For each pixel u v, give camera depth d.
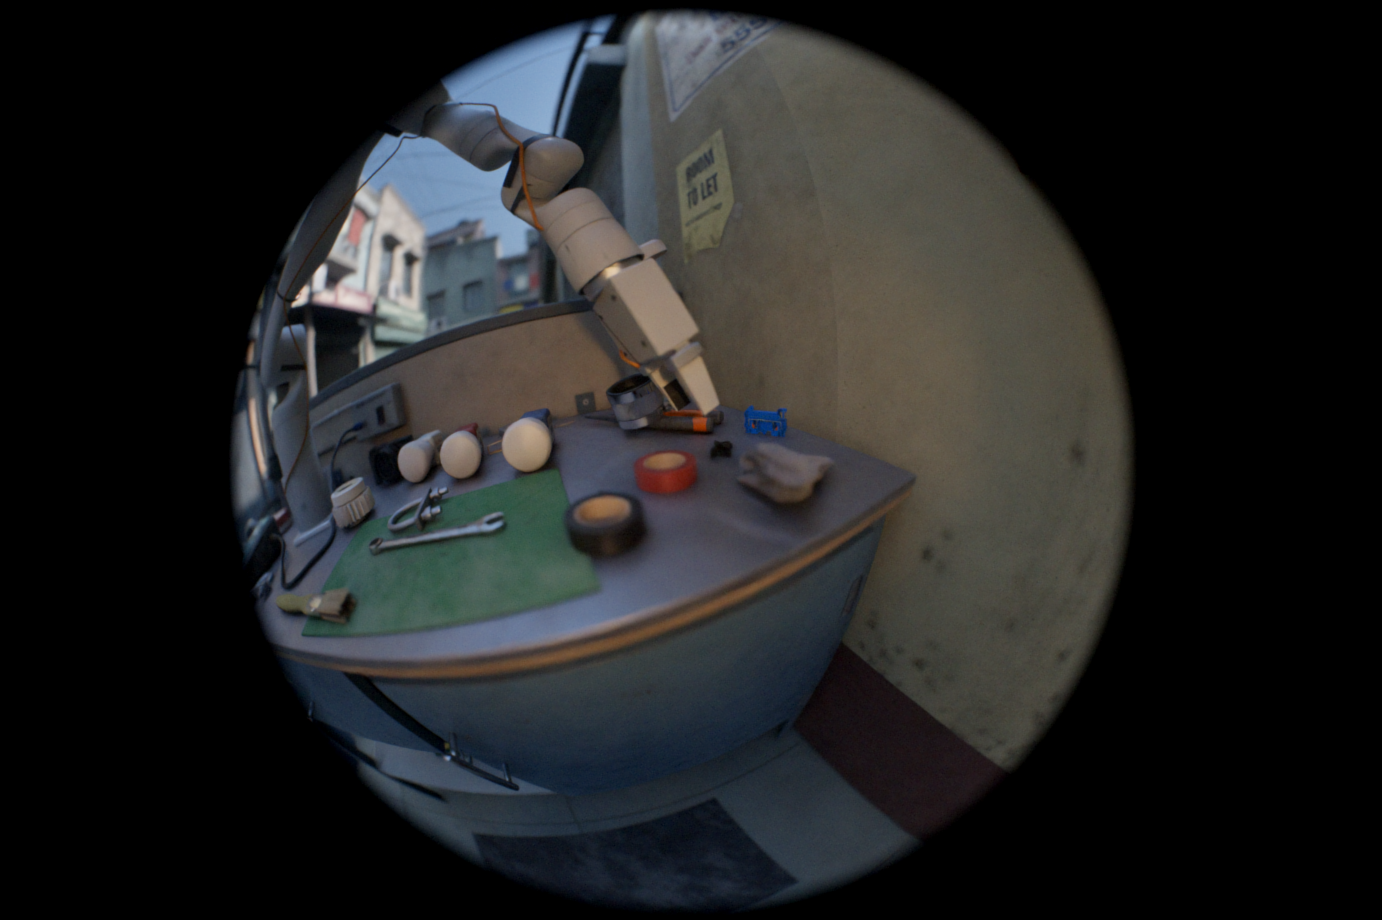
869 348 0.279
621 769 0.246
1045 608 0.089
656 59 0.243
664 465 0.302
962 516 0.207
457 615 0.126
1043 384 0.099
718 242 0.454
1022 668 0.091
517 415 0.562
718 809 0.347
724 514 0.224
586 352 0.585
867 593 0.345
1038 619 0.094
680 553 0.187
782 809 0.314
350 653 0.065
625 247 0.224
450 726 0.122
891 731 0.265
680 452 0.299
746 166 0.310
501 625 0.128
